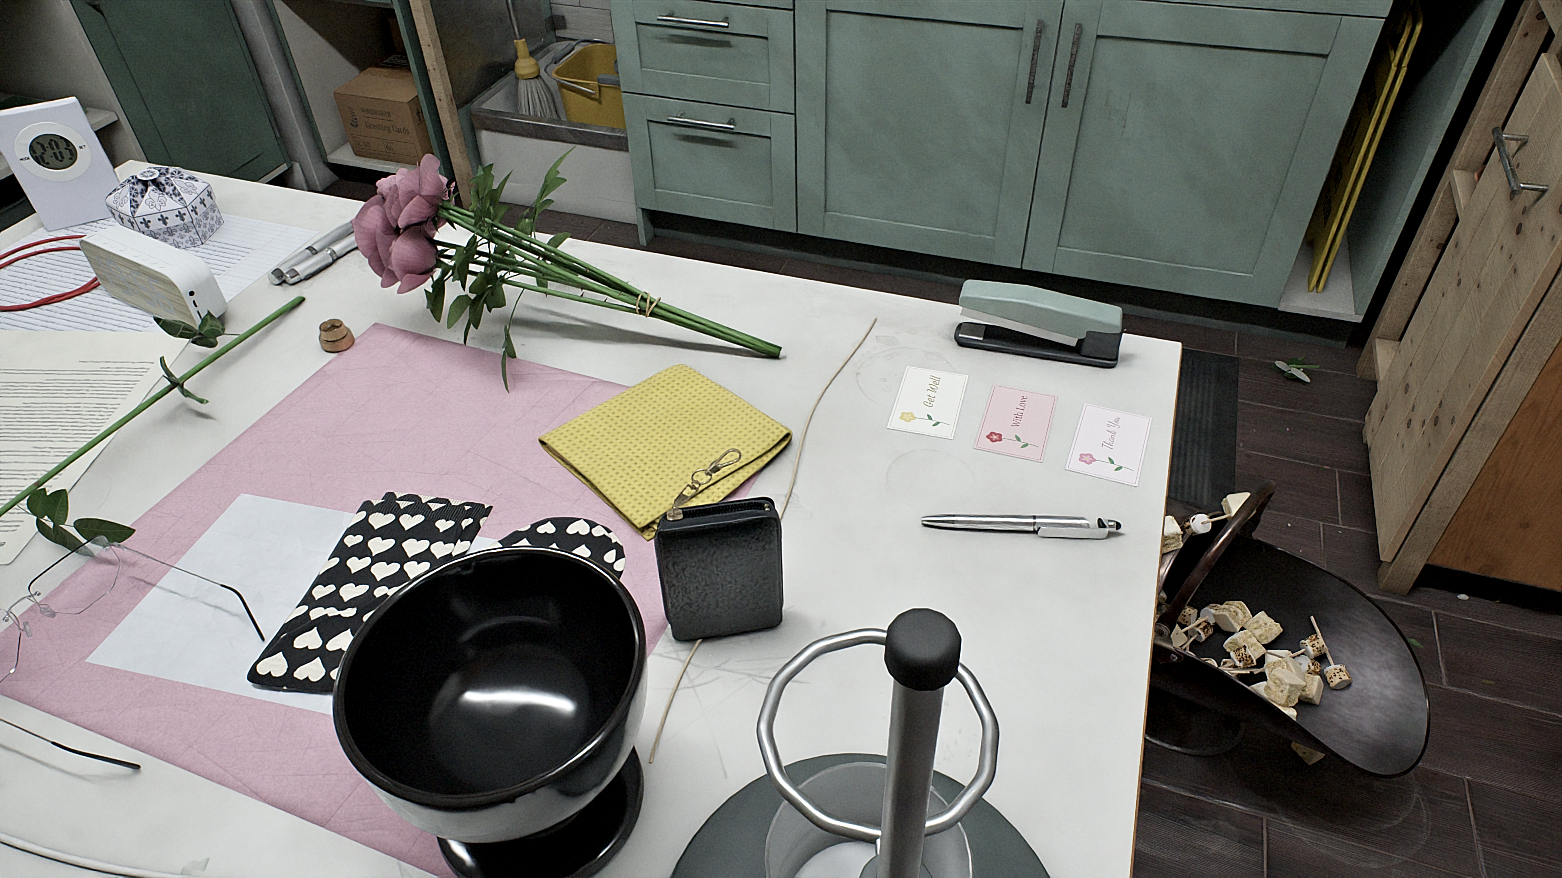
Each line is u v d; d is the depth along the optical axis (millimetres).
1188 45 2039
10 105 2472
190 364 979
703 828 609
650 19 2373
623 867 605
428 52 2665
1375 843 1518
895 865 338
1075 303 929
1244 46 2001
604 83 2803
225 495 846
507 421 907
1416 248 2089
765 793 625
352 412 921
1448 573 1889
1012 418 894
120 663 723
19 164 1116
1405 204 2090
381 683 569
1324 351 2382
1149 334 2448
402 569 775
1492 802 1563
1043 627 727
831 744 662
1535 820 1542
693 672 705
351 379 956
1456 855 1504
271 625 744
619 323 1015
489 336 1003
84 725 688
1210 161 2167
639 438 868
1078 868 599
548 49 3178
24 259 1123
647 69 2461
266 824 632
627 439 868
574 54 2965
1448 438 1632
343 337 987
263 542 805
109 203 1107
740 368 956
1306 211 2161
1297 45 1971
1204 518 1460
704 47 2381
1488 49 2439
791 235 2688
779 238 2706
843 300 1036
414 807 489
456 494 840
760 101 2411
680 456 850
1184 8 1993
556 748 590
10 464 878
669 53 2420
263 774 657
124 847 624
